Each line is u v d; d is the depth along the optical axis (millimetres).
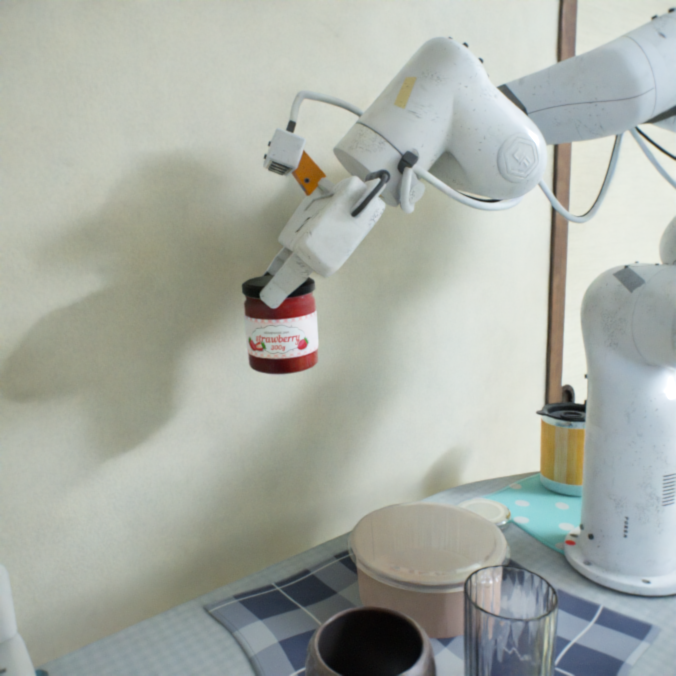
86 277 531
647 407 555
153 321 574
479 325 878
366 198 425
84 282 530
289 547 713
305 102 646
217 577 657
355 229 434
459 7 768
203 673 495
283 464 692
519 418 972
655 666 487
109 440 563
